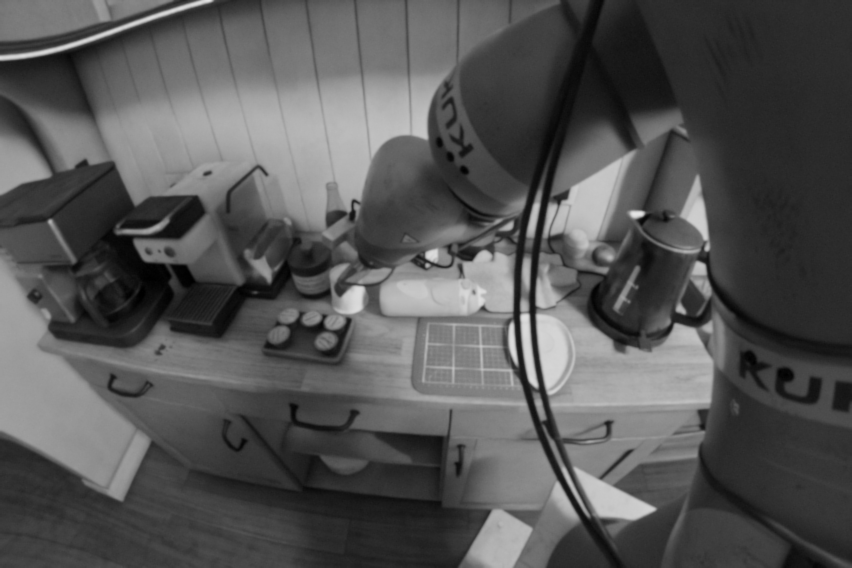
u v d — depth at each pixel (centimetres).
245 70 65.7
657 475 118.9
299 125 73.5
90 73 63.9
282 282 74.9
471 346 62.7
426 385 56.8
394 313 65.8
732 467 15.4
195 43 61.5
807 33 6.0
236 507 115.5
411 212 37.3
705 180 12.7
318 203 86.8
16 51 39.7
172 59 63.5
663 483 116.1
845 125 6.5
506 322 66.8
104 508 107.3
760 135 8.5
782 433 12.6
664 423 61.9
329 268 71.0
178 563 96.9
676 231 51.2
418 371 58.9
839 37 5.8
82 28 33.5
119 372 68.5
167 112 71.9
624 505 52.8
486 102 21.0
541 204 20.6
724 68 8.2
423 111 69.8
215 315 63.8
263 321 68.6
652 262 52.6
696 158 12.7
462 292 63.6
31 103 54.4
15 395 75.1
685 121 12.1
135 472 120.9
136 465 122.1
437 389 56.2
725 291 15.1
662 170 70.4
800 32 6.1
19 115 72.3
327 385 57.4
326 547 106.7
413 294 64.1
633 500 53.2
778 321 11.9
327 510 116.6
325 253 70.6
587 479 57.1
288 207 88.2
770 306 12.0
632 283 56.7
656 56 17.2
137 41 60.0
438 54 62.1
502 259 80.5
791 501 12.1
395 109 70.0
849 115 6.4
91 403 104.4
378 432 100.6
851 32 5.7
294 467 105.9
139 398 76.8
